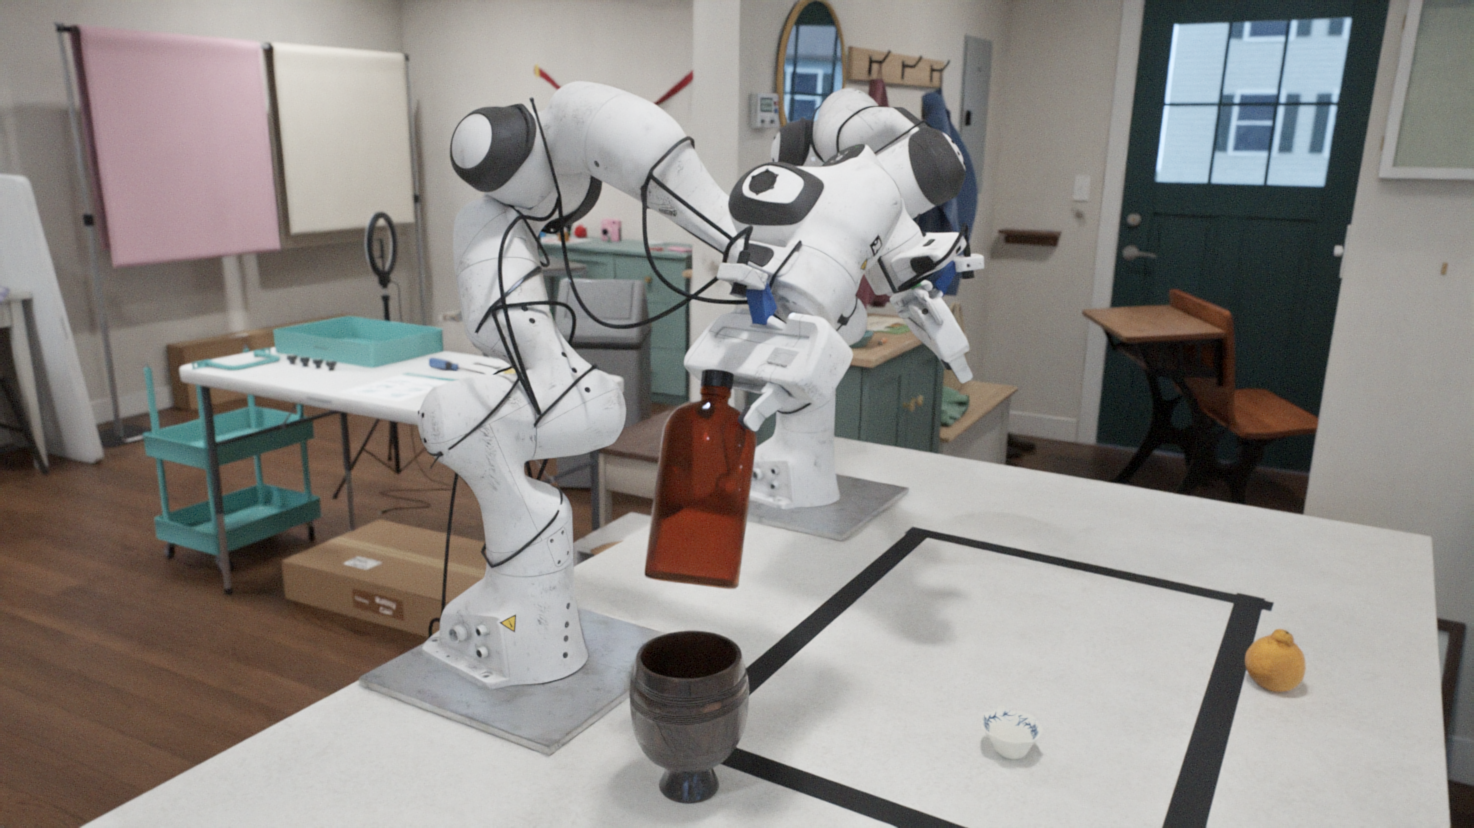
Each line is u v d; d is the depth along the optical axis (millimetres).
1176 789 1218
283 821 1142
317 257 6429
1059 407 5330
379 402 2932
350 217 6177
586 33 6134
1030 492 2191
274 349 3576
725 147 2994
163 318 5643
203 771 1228
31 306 4600
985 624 1609
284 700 2880
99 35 4839
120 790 2498
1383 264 2452
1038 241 5187
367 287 6790
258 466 4027
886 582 1750
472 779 1216
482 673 1406
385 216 4371
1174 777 1241
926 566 1816
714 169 3025
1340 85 4499
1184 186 4854
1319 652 1543
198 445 3777
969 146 4742
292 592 3461
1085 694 1416
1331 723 1360
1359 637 1591
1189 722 1355
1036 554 1874
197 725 2761
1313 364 4770
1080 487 2226
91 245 4961
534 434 1330
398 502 4362
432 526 4110
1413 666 1509
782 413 2032
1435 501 2508
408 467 4800
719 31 2926
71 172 5150
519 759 1254
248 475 4667
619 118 1283
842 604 1667
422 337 3490
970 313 5149
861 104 1637
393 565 3420
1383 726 1356
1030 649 1535
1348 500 2591
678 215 1325
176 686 2947
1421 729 1352
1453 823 2453
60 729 2741
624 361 4371
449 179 6844
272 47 5626
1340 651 1547
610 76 6122
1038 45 5007
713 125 2997
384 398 2972
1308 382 4795
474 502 4373
